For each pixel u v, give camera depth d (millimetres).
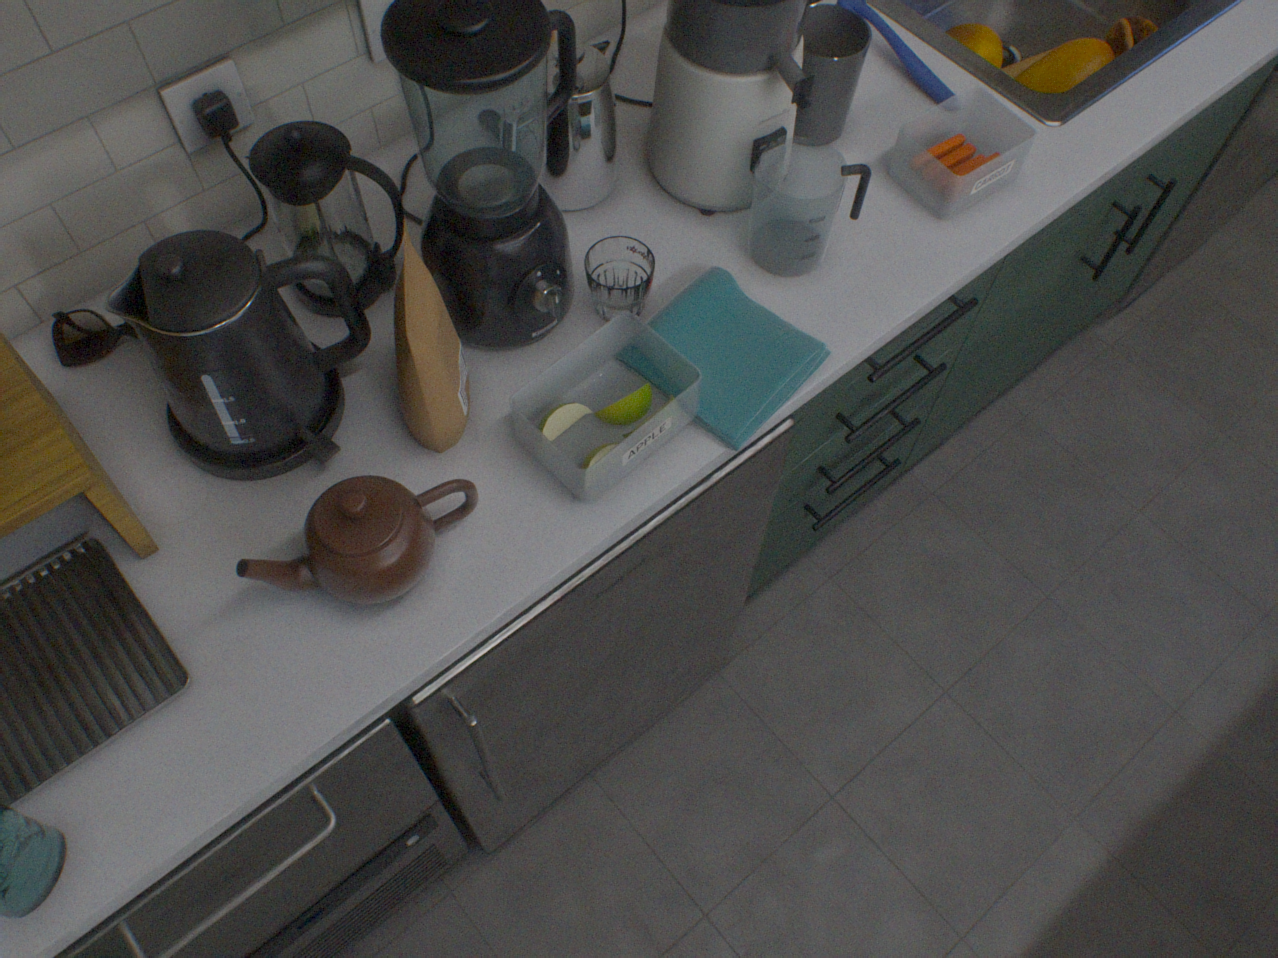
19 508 887
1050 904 1767
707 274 1216
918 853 1802
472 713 1179
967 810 1841
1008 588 2058
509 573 1051
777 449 1252
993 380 1979
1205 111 1645
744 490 1278
